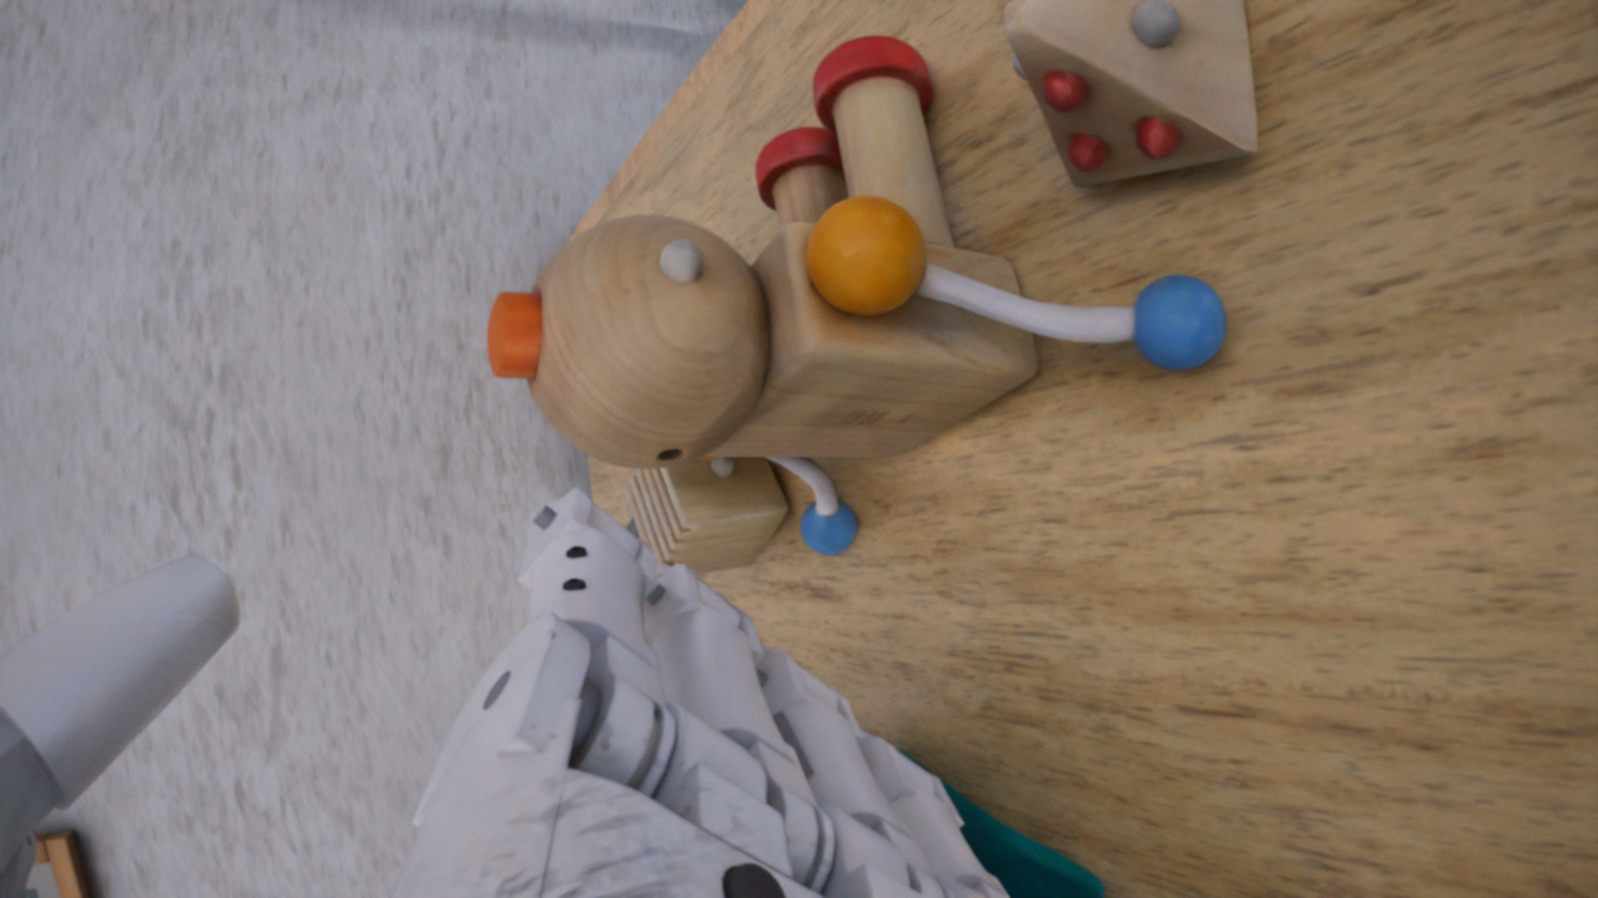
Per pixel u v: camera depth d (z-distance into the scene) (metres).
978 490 0.234
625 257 0.161
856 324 0.174
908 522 0.264
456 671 0.538
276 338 0.497
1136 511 0.186
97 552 0.418
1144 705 0.187
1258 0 0.141
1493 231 0.111
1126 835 0.193
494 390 0.578
